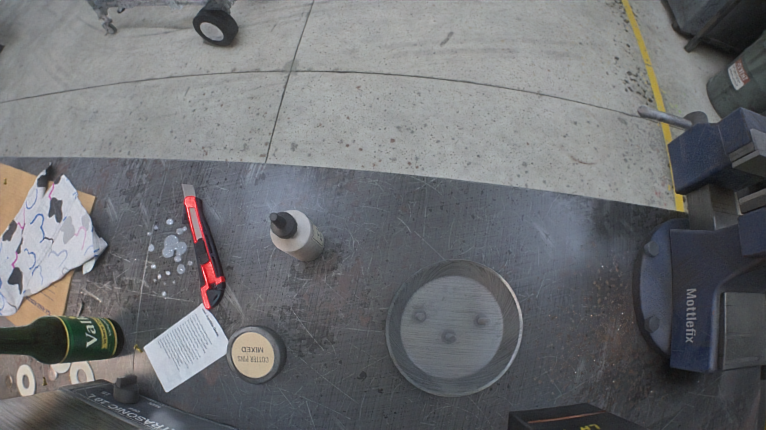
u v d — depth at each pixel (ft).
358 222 1.389
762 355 0.800
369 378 1.237
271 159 4.707
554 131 4.693
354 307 1.307
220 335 1.285
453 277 1.280
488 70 4.984
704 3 4.237
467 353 1.208
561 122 4.730
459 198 1.400
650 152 4.581
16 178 1.530
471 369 1.192
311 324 1.294
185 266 1.365
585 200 1.381
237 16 5.523
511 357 1.124
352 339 1.276
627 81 4.935
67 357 0.934
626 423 0.841
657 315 1.154
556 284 1.298
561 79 4.934
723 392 1.102
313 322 1.296
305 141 4.756
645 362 1.186
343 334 1.282
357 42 5.190
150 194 1.458
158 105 5.085
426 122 4.769
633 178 4.477
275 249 1.372
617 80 4.938
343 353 1.264
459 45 5.124
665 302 1.153
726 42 4.802
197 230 1.380
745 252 0.738
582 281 1.295
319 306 1.311
